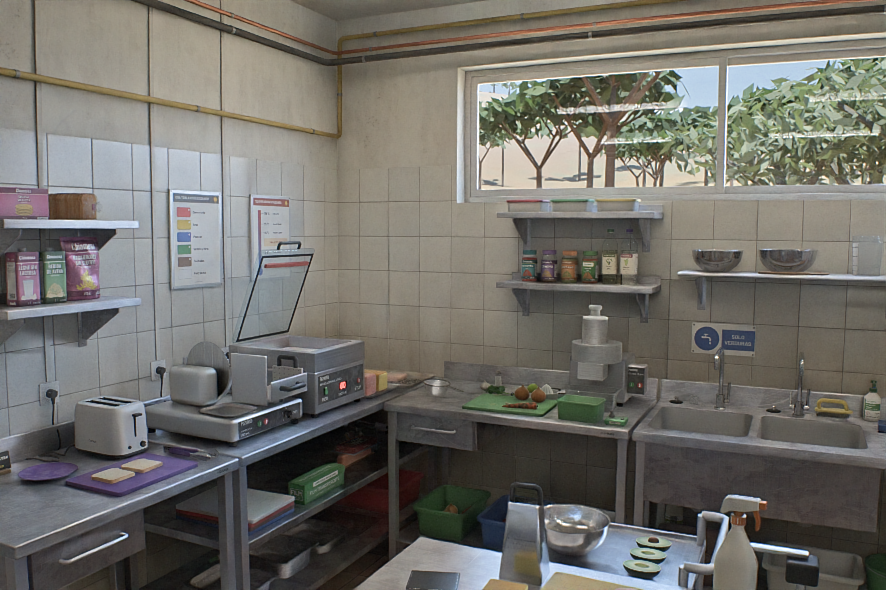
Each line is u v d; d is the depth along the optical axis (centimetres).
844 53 345.2
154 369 329.0
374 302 449.7
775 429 341.6
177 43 333.5
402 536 379.9
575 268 380.4
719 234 363.4
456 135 419.1
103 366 304.7
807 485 289.9
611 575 183.0
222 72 359.3
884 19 325.9
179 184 338.6
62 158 283.0
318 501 332.4
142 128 318.1
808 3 328.7
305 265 373.2
